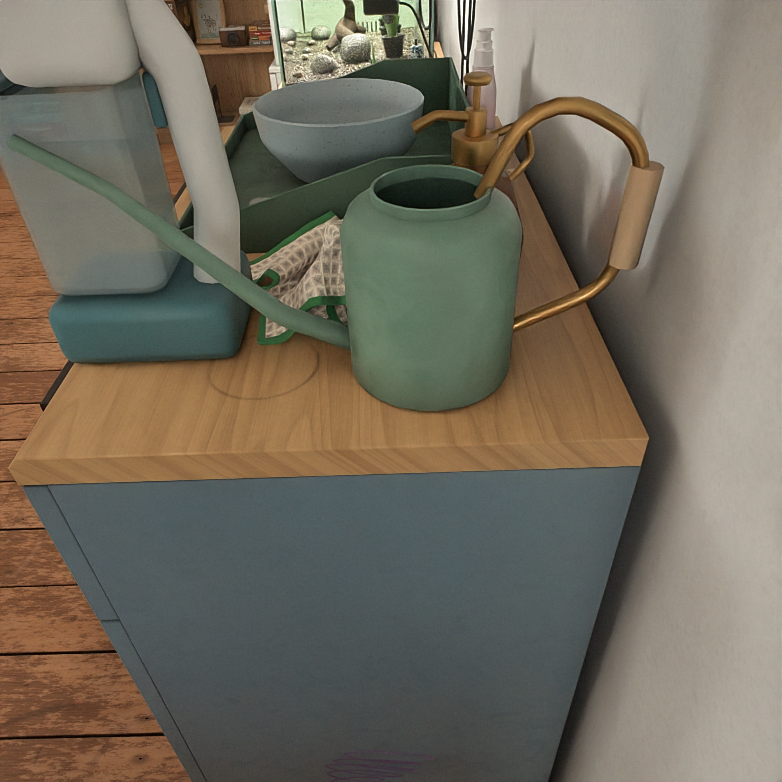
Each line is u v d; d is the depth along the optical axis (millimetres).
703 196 357
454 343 384
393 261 356
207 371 464
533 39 766
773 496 299
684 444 391
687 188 376
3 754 1030
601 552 464
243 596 493
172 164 3171
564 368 452
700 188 360
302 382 450
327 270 460
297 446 399
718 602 355
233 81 3479
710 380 356
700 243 362
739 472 328
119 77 361
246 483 414
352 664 558
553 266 568
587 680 624
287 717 619
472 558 466
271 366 466
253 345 488
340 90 786
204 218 434
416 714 618
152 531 443
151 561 464
